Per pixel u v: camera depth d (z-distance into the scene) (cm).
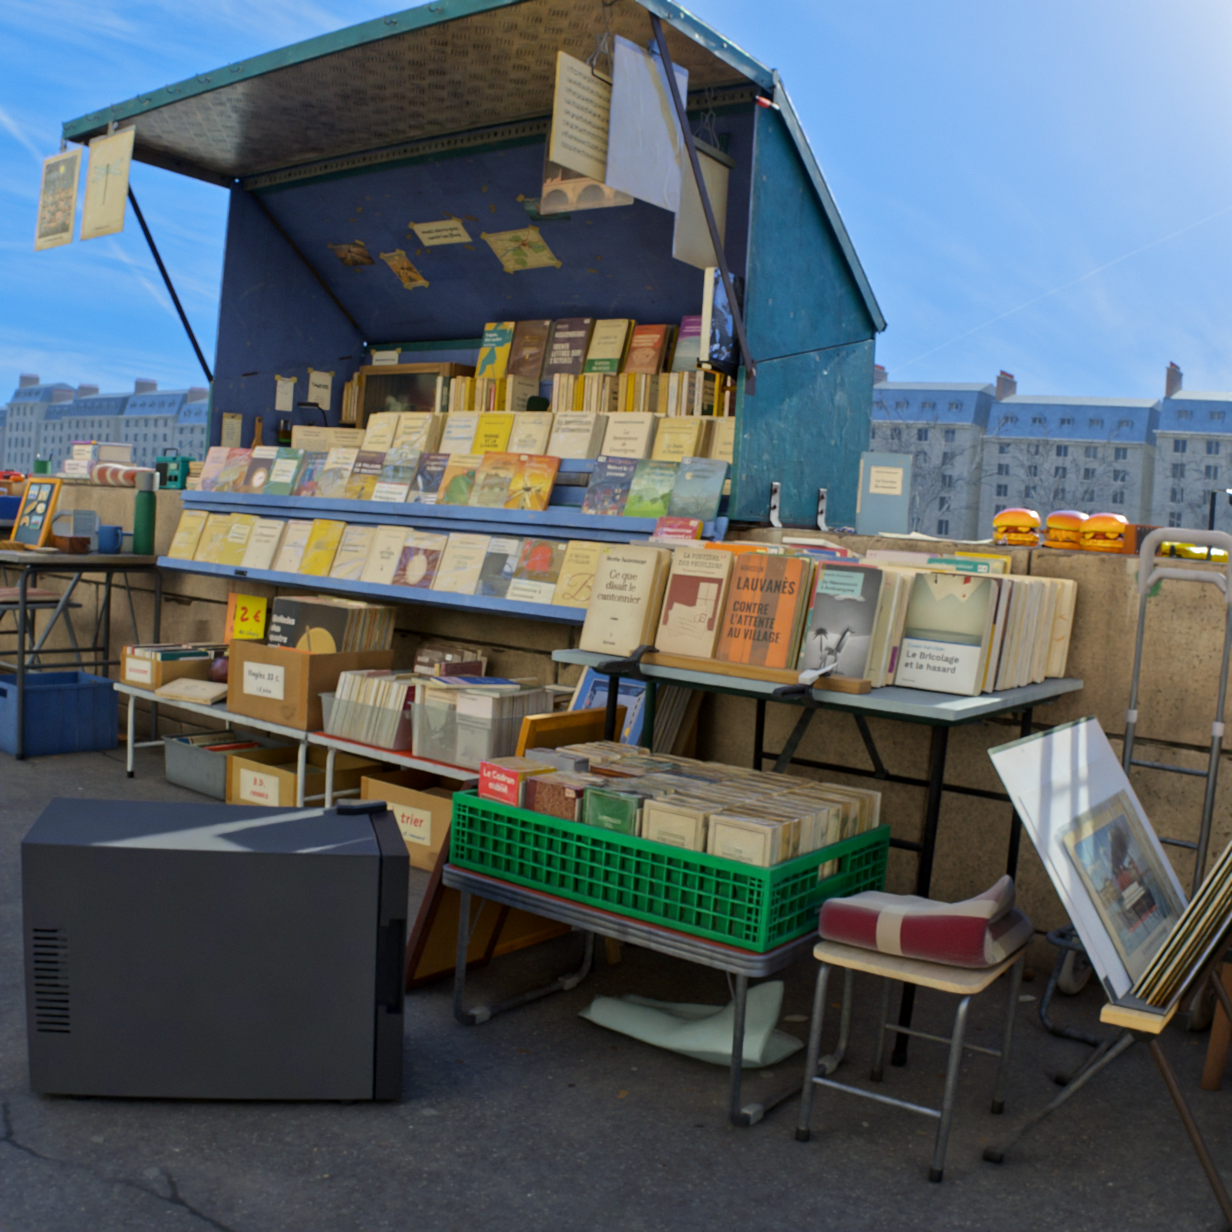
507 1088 190.6
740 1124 180.7
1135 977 161.7
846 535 286.7
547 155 325.6
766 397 294.9
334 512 357.2
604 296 379.2
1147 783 244.5
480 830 207.4
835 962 174.2
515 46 279.5
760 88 282.6
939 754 204.8
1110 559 249.6
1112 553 270.7
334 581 344.2
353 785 350.5
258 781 345.9
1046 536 273.4
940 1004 236.9
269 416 423.7
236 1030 174.0
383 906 177.9
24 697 389.3
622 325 375.8
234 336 408.3
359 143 360.9
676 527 284.9
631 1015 217.3
